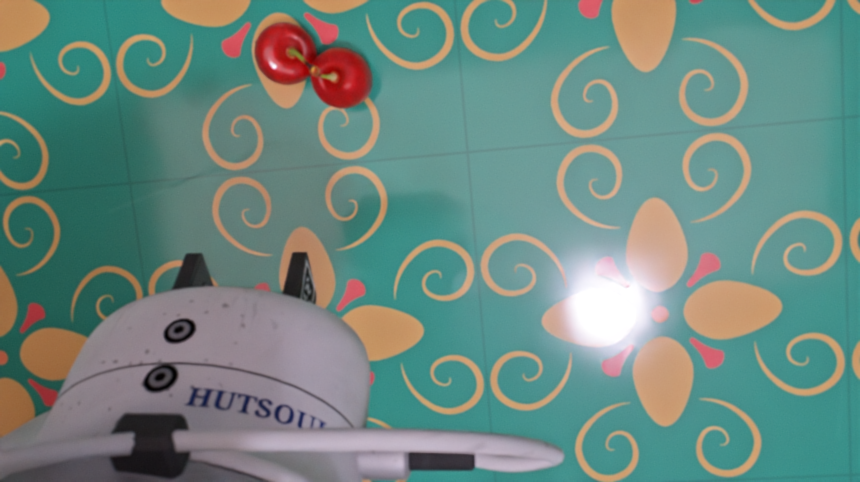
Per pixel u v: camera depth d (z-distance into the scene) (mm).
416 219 335
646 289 329
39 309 360
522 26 319
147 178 345
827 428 330
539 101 323
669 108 318
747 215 321
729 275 325
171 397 151
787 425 331
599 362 336
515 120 325
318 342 171
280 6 329
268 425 150
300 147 336
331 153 335
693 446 337
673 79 316
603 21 316
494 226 332
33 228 355
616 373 336
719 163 319
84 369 166
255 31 331
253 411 152
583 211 328
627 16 315
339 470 154
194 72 336
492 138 327
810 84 311
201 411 149
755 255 323
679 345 331
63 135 347
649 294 330
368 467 164
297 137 336
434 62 325
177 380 155
